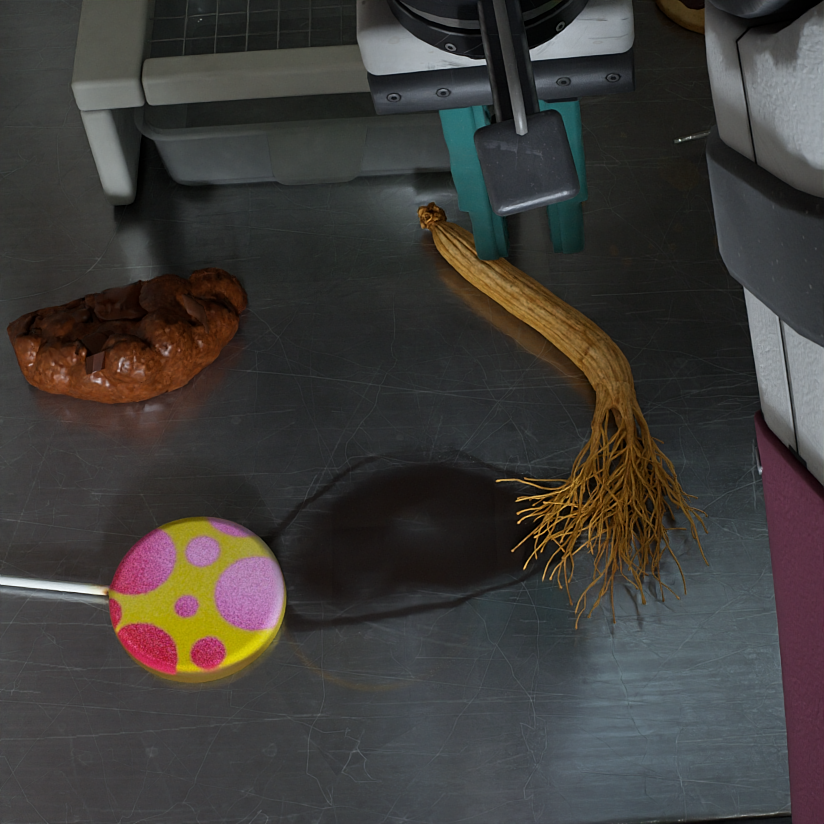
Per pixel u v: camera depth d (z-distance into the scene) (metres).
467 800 0.647
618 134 0.810
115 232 0.798
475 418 0.735
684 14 0.838
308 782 0.655
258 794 0.653
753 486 0.709
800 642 0.208
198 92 0.736
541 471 0.719
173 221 0.799
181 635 0.680
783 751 0.649
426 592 0.694
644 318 0.756
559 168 0.460
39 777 0.661
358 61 0.726
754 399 0.731
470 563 0.699
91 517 0.721
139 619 0.685
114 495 0.726
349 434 0.734
